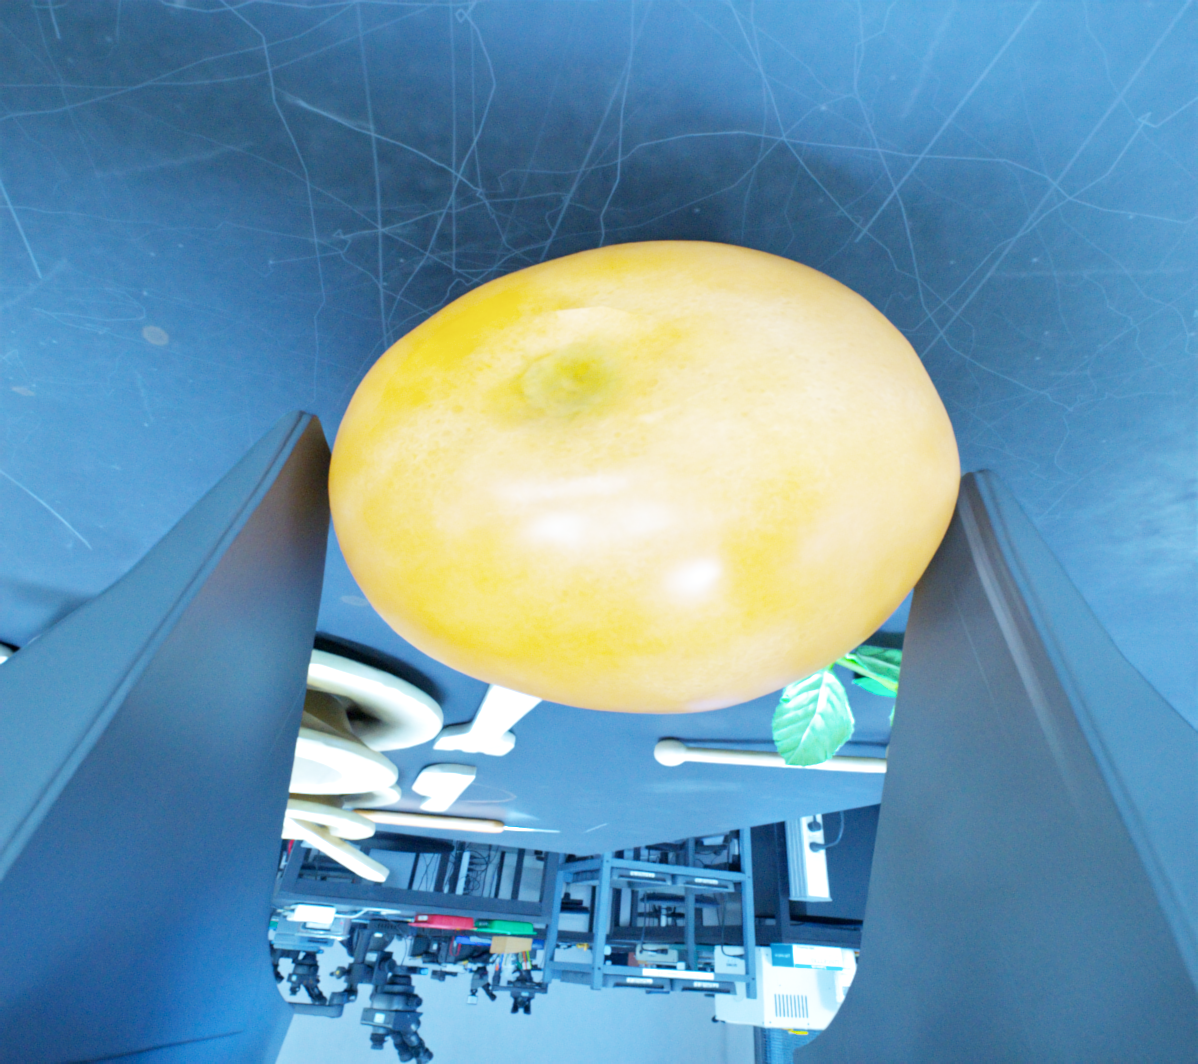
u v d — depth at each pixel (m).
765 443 0.061
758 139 0.082
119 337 0.116
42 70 0.080
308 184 0.091
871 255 0.095
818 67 0.075
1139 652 0.197
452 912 1.850
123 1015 0.064
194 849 0.072
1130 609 0.175
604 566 0.063
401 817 0.492
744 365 0.063
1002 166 0.083
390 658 0.236
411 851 2.495
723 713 0.264
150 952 0.067
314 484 0.084
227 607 0.069
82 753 0.053
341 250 0.099
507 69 0.077
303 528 0.082
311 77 0.079
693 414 0.062
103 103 0.083
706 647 0.064
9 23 0.076
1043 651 0.065
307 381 0.123
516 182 0.089
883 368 0.066
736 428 0.061
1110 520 0.143
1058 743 0.062
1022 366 0.110
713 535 0.061
